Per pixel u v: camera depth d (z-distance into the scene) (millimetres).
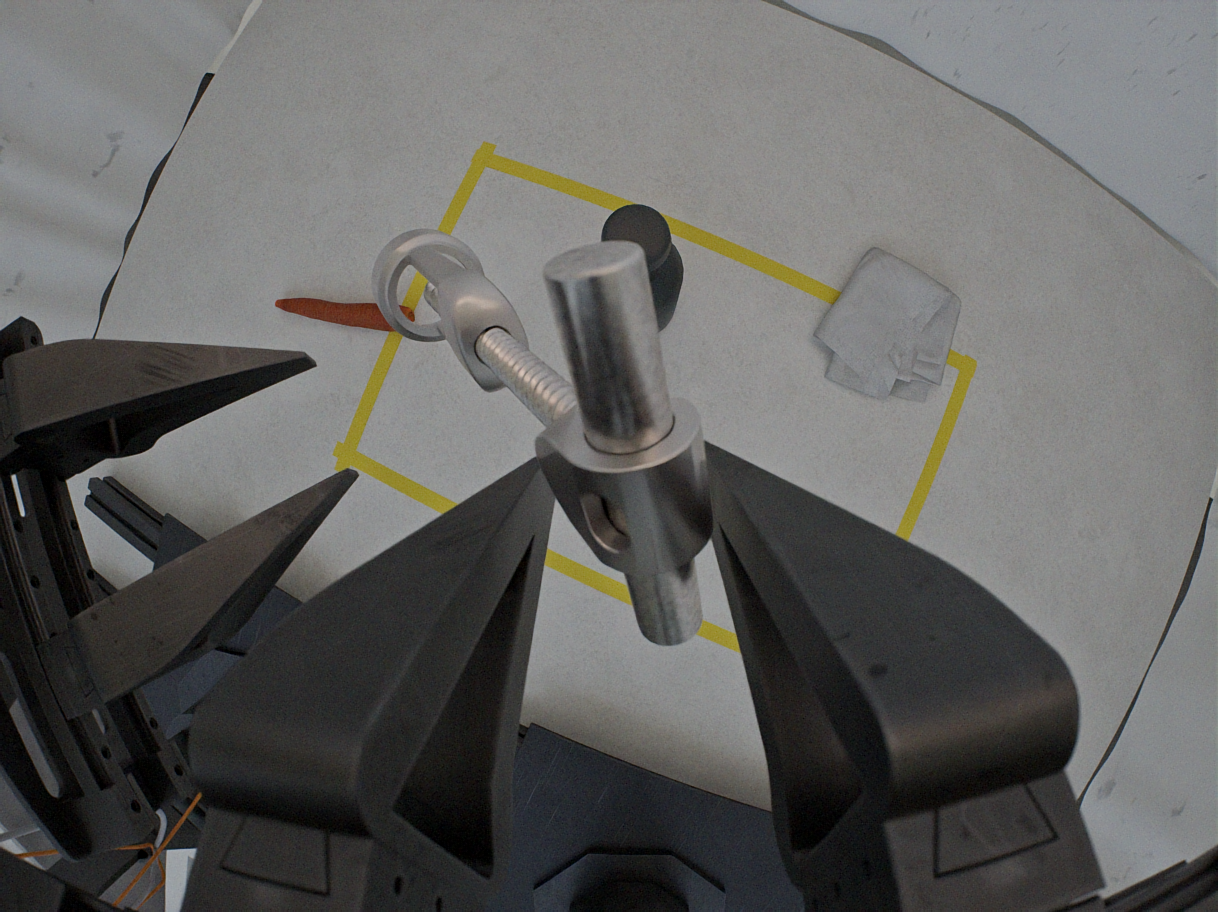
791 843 67
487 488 94
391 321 191
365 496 563
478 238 556
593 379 70
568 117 551
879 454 537
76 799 86
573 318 66
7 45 285
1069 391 525
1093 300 522
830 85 537
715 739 546
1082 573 524
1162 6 267
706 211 545
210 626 105
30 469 113
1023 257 527
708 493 84
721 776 546
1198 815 344
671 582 91
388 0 562
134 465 580
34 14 296
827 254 539
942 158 531
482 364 140
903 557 60
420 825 71
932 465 534
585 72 550
